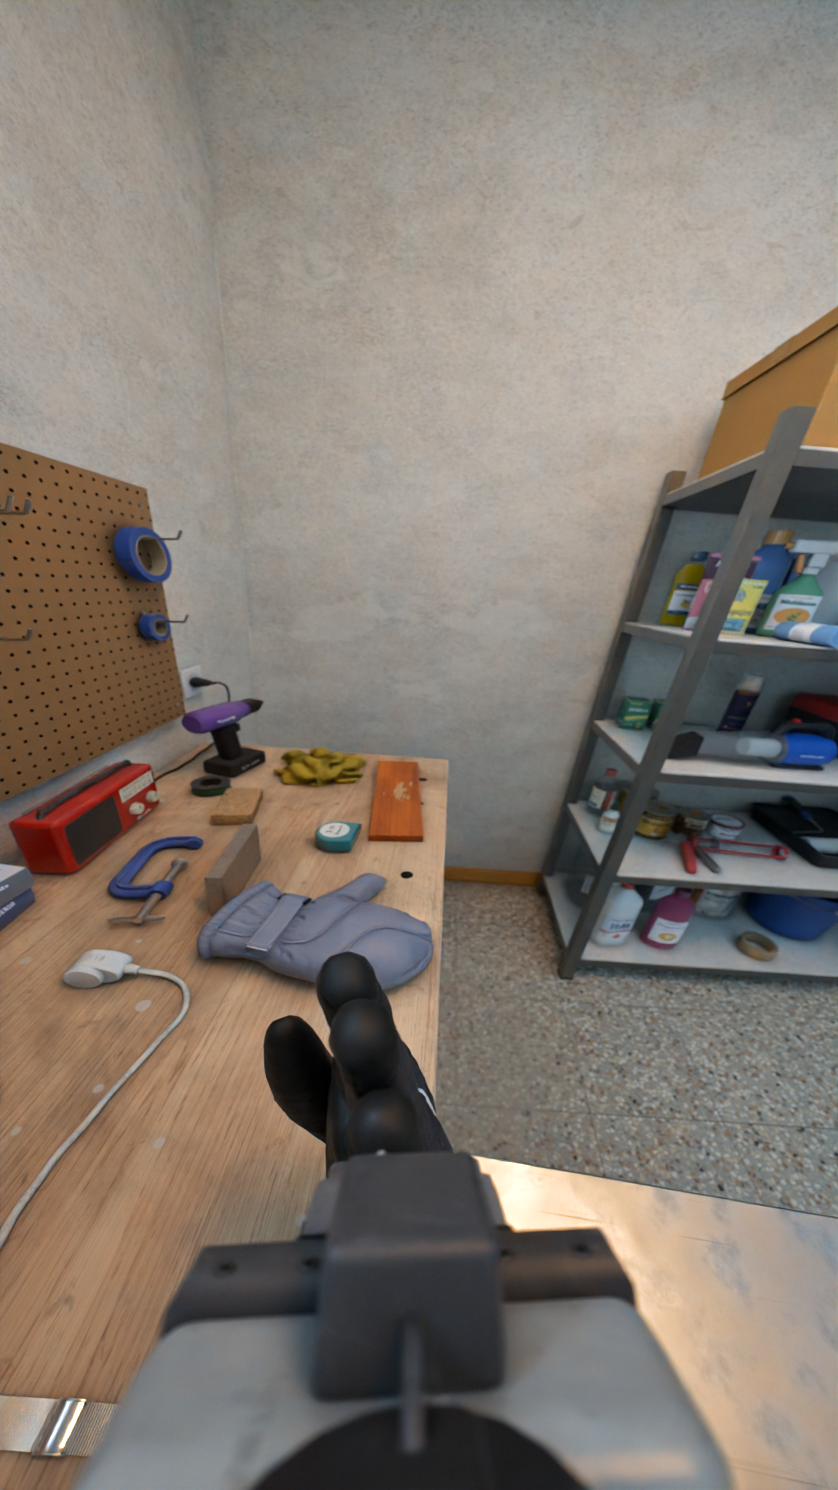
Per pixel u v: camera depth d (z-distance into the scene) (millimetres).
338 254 936
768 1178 929
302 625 1317
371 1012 167
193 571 1010
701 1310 339
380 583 1254
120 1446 66
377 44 804
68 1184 313
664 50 799
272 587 1266
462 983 1330
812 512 1041
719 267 931
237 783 918
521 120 842
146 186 738
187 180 830
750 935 1439
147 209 746
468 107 836
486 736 1481
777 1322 336
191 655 1046
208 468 1016
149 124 728
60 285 614
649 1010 1289
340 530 1191
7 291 548
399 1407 65
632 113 835
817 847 1307
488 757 1520
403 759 1110
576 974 1393
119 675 791
